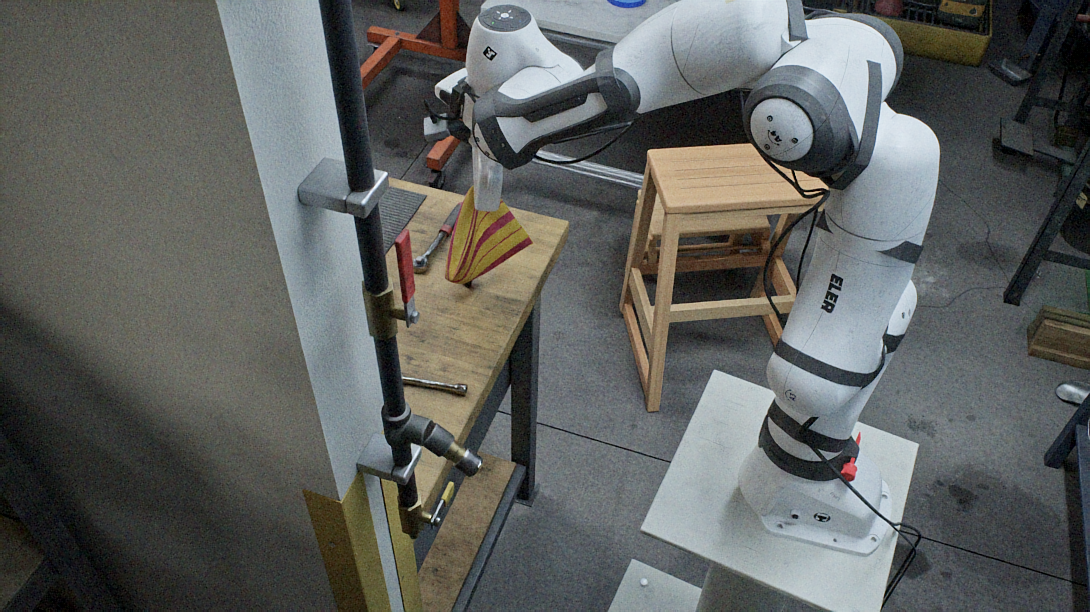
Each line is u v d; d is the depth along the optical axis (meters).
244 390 0.860
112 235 0.757
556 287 2.924
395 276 1.647
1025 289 2.982
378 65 3.566
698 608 1.665
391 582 1.195
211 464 0.994
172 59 0.596
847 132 0.884
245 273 0.732
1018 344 2.808
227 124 0.621
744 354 2.745
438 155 3.142
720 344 2.771
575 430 2.528
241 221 0.688
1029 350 2.773
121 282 0.802
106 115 0.656
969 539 2.324
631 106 1.026
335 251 0.791
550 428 2.530
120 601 1.448
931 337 2.818
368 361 0.926
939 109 3.719
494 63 1.184
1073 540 2.330
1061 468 2.487
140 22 0.583
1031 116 3.703
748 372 2.695
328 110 0.716
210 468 1.002
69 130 0.682
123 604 1.453
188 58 0.591
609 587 2.202
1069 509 2.395
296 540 1.057
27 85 0.663
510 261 1.684
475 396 1.459
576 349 2.739
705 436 1.425
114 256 0.778
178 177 0.677
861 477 1.274
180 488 1.066
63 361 0.944
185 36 0.579
